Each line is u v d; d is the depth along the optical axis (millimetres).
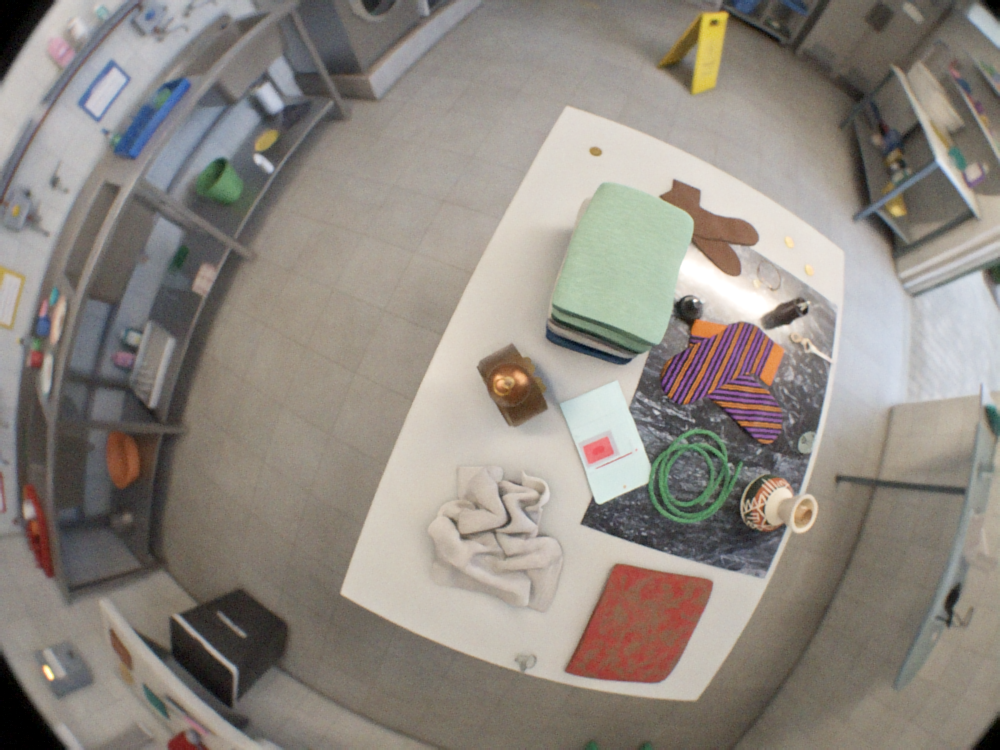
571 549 561
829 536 1346
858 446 1415
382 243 1554
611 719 1217
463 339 611
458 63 1750
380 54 1516
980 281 1635
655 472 578
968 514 491
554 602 546
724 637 526
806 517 435
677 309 619
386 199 1590
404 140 1647
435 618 540
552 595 543
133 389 1199
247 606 1206
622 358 584
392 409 1447
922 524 908
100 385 1046
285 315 1506
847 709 663
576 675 515
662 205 499
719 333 605
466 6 1763
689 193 653
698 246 634
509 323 615
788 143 1698
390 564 554
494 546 518
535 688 1258
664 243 487
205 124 1170
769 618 1288
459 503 562
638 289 478
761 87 1786
